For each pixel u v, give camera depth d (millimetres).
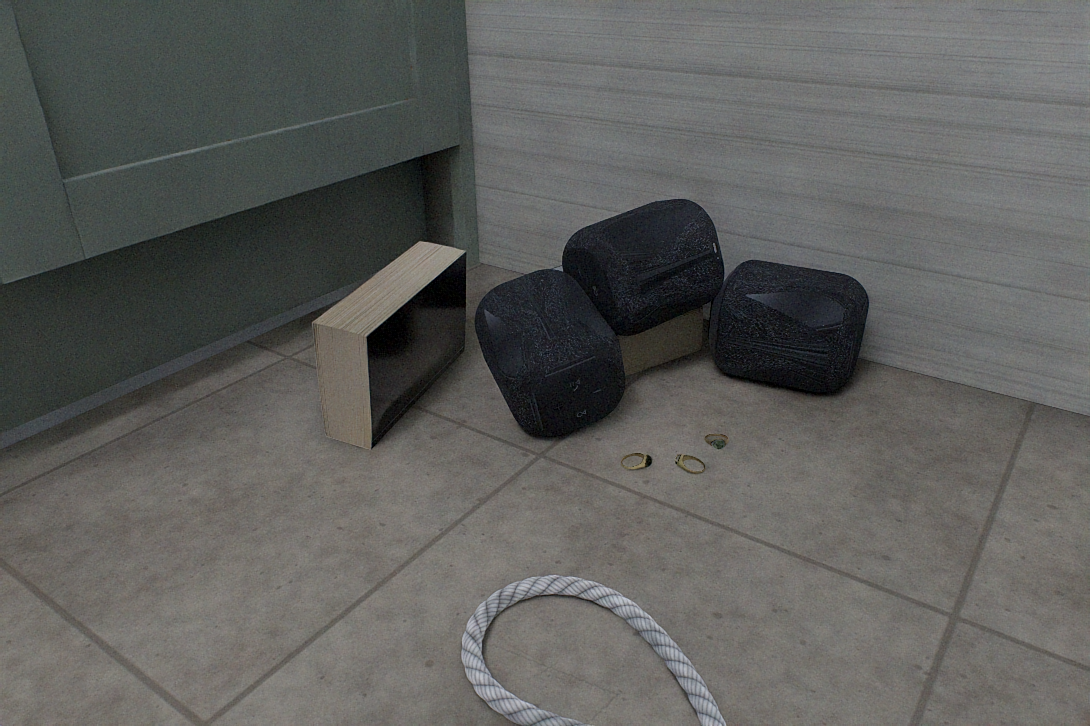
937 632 487
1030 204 659
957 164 679
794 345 701
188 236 769
